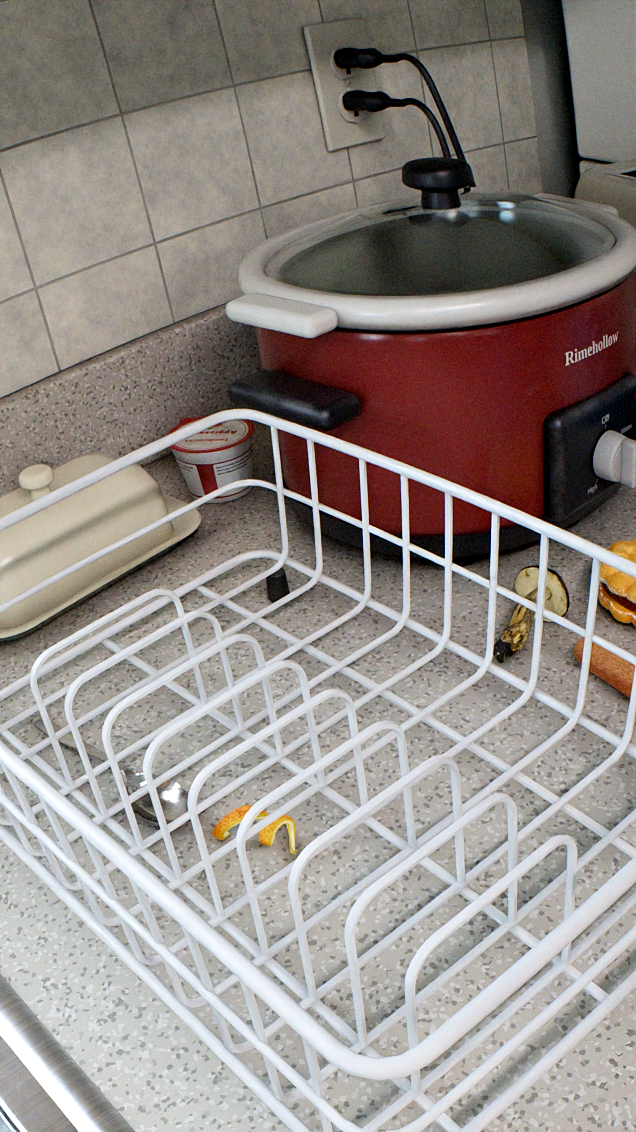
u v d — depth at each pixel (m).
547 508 0.579
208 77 0.633
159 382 0.767
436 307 0.483
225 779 0.556
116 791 0.571
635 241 0.507
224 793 0.517
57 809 0.397
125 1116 0.444
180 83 0.628
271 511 0.719
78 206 0.659
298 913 0.394
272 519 0.712
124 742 0.595
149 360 0.751
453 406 0.530
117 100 0.618
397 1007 0.441
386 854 0.496
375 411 0.550
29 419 0.734
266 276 0.556
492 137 0.773
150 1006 0.476
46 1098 0.457
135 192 0.671
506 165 0.800
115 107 0.621
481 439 0.543
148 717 0.604
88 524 0.673
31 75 0.580
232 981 0.445
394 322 0.497
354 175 0.741
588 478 0.571
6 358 0.709
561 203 0.578
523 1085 0.376
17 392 0.728
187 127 0.654
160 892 0.356
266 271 0.571
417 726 0.545
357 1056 0.297
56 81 0.591
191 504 0.609
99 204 0.665
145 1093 0.448
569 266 0.495
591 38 0.670
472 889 0.469
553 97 0.780
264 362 0.605
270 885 0.473
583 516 0.606
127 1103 0.448
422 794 0.514
